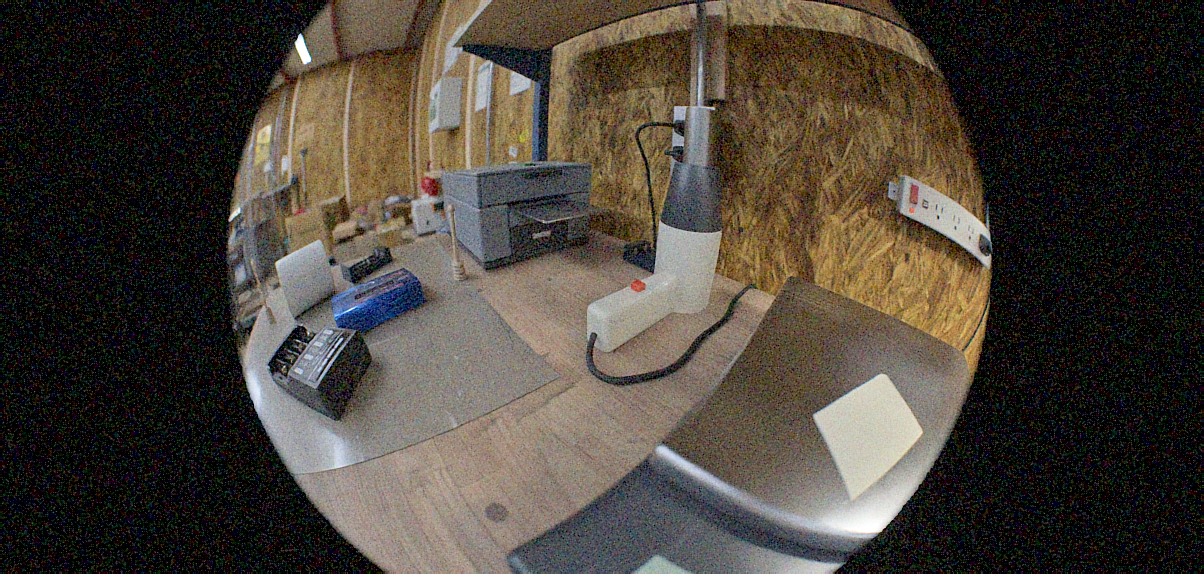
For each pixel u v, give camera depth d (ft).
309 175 7.232
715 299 1.181
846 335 0.523
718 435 0.333
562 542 0.222
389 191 11.423
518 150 2.847
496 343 0.848
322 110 6.475
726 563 0.169
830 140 0.911
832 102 0.830
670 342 0.909
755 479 0.251
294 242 5.614
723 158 1.363
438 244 1.672
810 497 0.192
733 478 0.260
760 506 0.211
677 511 0.272
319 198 8.154
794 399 0.375
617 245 1.766
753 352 0.507
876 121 0.686
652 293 0.922
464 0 3.562
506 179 1.245
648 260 1.464
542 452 0.510
